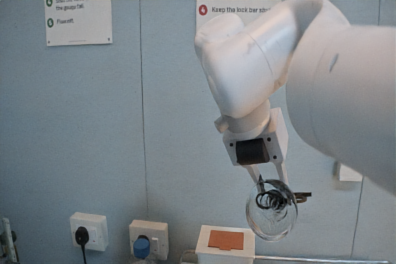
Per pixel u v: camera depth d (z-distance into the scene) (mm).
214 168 858
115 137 883
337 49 194
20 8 842
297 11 348
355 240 843
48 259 1031
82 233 907
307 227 855
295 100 226
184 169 872
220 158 849
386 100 149
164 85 828
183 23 785
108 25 810
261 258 851
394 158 147
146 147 875
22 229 1021
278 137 473
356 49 180
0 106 925
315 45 217
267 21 355
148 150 876
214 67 352
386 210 809
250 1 744
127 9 798
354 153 179
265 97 365
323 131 204
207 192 877
